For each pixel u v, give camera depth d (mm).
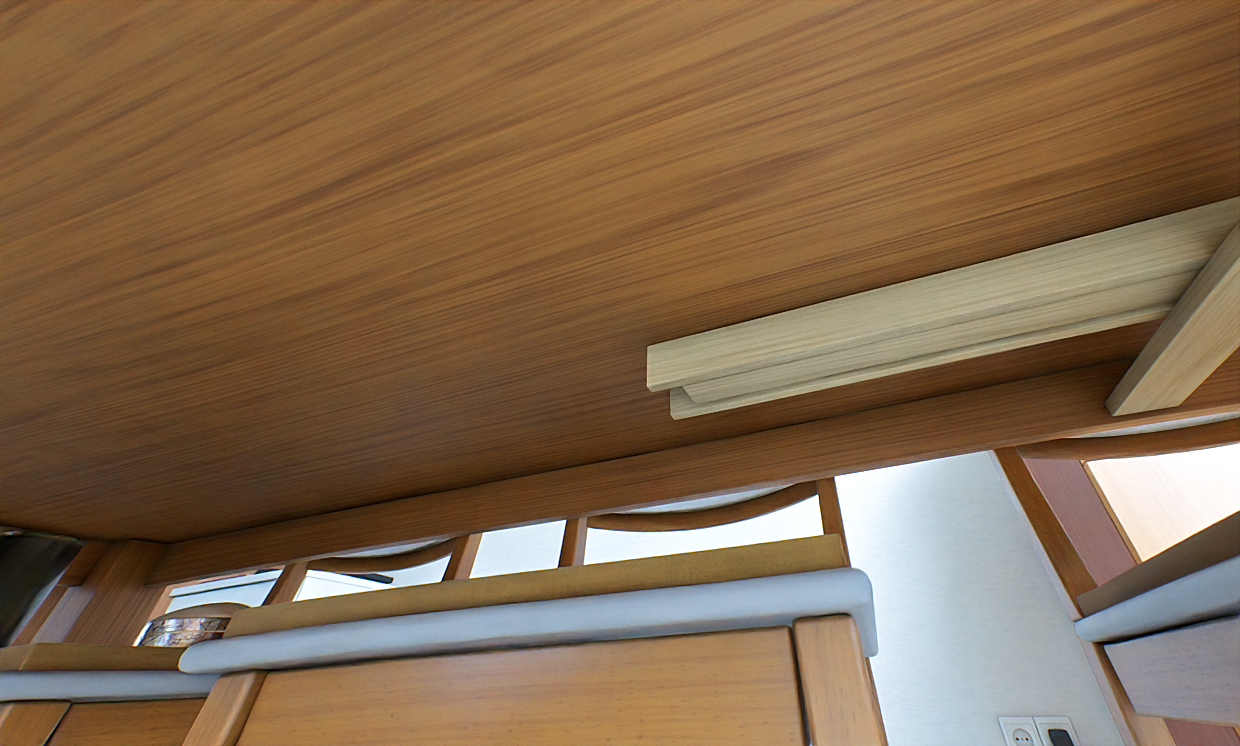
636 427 663
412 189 354
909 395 625
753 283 448
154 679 448
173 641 578
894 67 299
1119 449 619
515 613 272
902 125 330
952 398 617
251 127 314
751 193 369
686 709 246
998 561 1310
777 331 468
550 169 346
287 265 407
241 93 298
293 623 328
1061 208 392
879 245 416
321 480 767
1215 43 300
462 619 279
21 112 306
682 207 377
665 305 467
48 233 377
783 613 238
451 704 284
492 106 308
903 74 303
